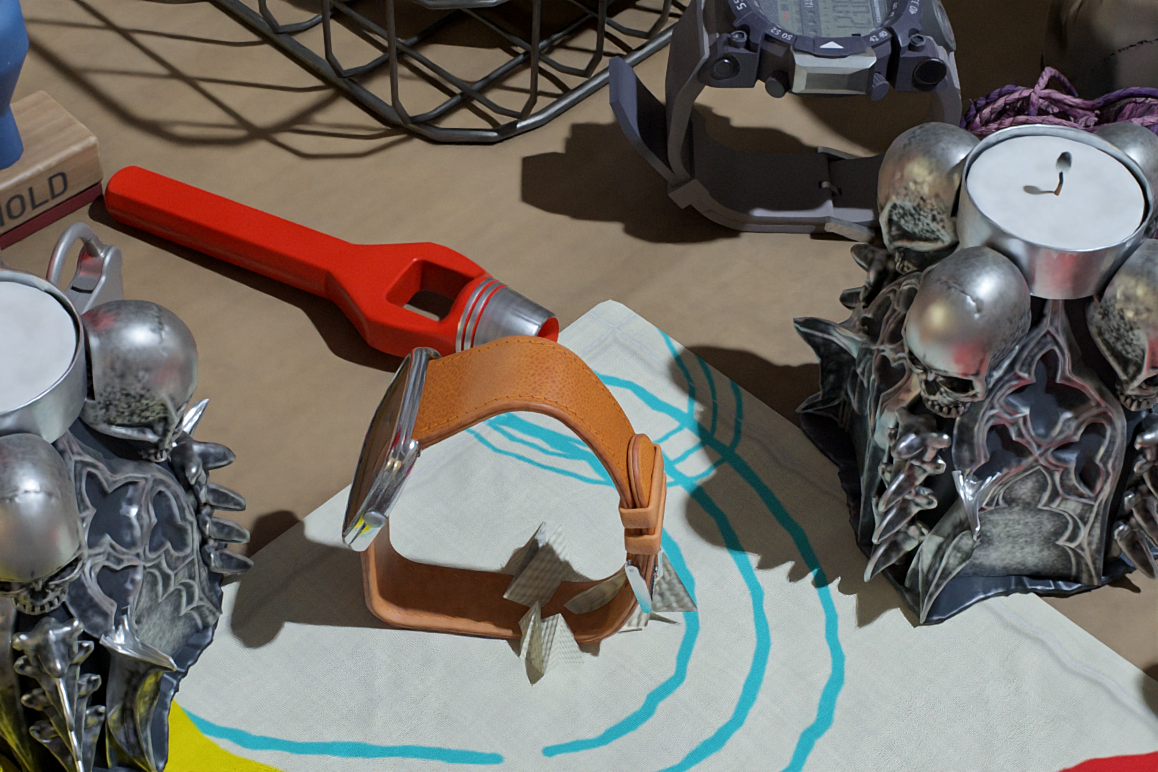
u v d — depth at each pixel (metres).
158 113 0.605
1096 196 0.463
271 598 0.494
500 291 0.533
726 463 0.525
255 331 0.551
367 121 0.605
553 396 0.436
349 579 0.499
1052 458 0.473
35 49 0.622
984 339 0.448
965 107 0.616
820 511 0.516
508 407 0.433
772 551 0.508
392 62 0.576
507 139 0.602
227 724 0.472
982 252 0.452
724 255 0.574
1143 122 0.528
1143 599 0.503
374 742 0.470
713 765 0.468
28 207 0.564
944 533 0.484
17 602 0.430
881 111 0.614
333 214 0.580
